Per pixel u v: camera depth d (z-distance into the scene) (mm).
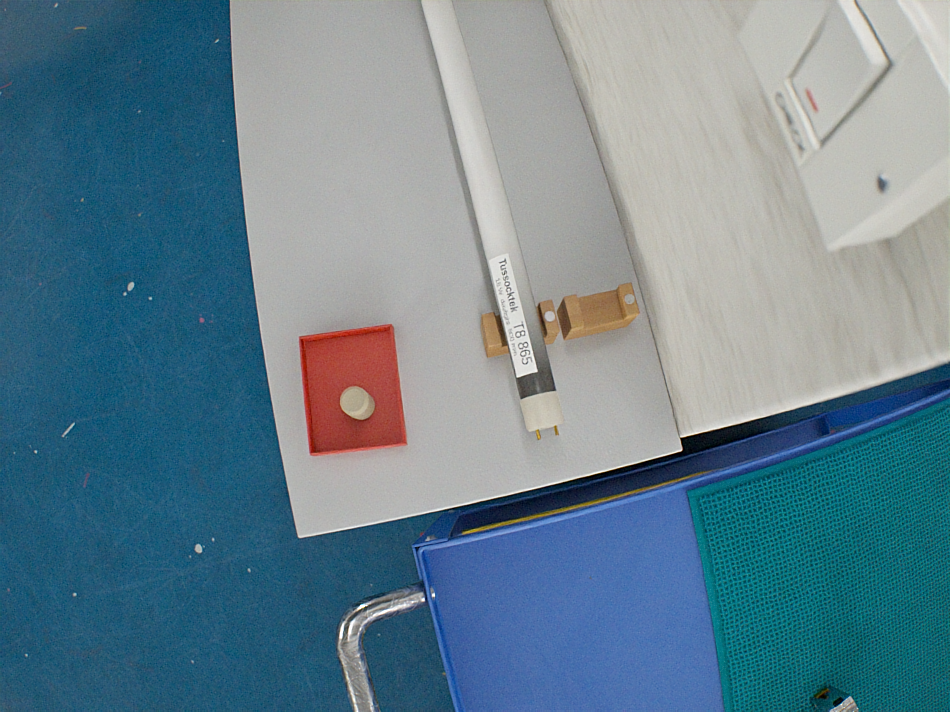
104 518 1401
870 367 233
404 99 560
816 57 171
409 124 555
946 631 600
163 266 1521
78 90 1638
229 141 1584
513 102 558
